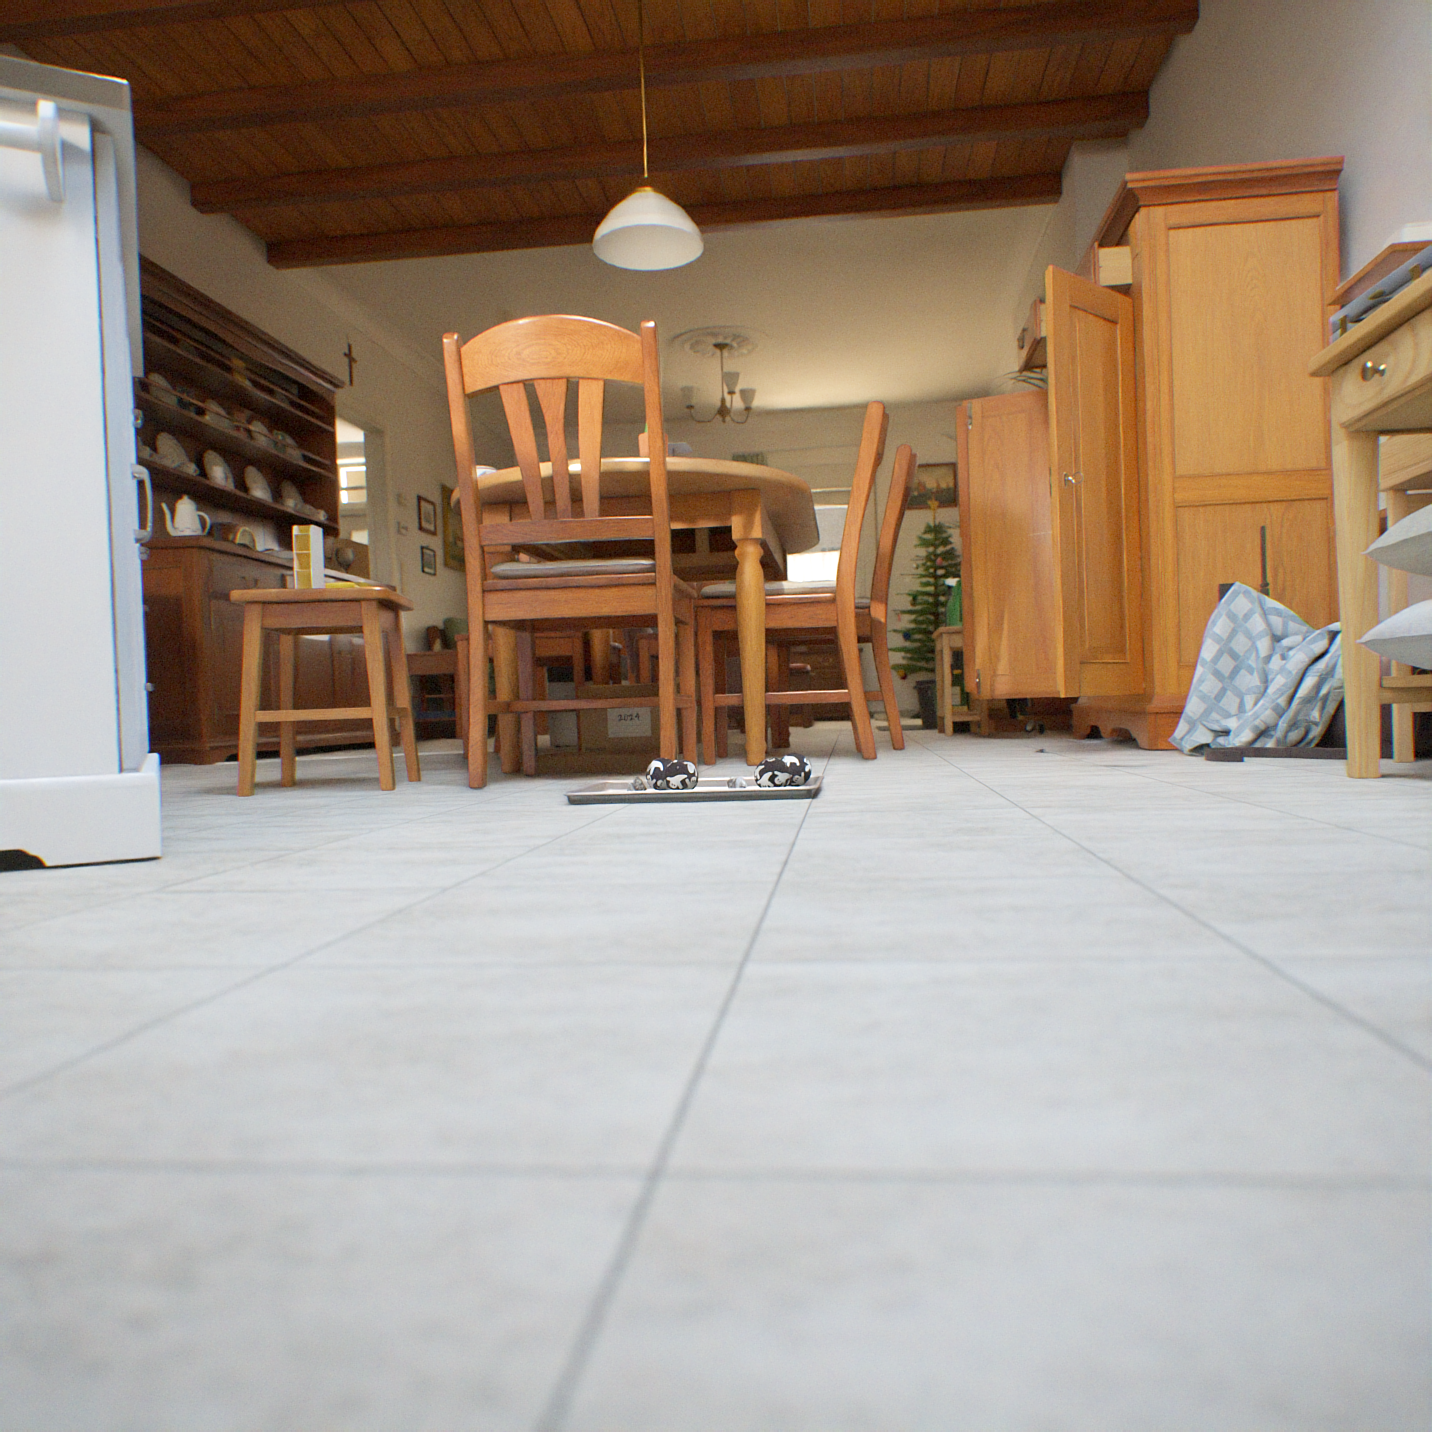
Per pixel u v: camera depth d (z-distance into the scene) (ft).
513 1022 1.855
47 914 3.112
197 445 16.832
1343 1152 1.222
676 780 6.469
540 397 7.440
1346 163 9.529
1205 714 8.891
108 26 12.596
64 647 4.159
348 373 22.300
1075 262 16.894
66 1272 1.055
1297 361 9.378
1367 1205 1.096
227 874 3.807
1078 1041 1.646
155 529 15.740
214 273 17.632
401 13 13.121
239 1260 1.066
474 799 6.801
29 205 4.109
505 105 15.184
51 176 3.964
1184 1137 1.279
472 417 29.667
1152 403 9.502
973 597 12.874
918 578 30.093
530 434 7.535
